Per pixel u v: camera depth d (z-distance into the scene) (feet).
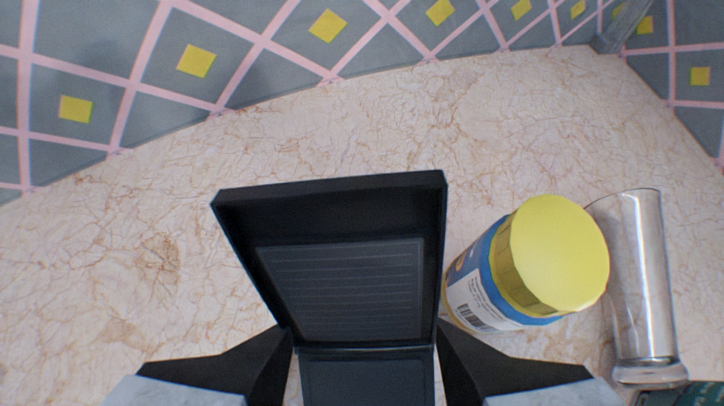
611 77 1.194
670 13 0.962
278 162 0.837
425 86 1.014
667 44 1.035
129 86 0.661
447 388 0.320
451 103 0.984
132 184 0.778
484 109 0.985
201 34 0.648
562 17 1.068
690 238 0.807
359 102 0.958
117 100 0.673
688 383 0.472
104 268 0.658
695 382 0.460
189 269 0.683
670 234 0.809
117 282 0.646
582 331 0.660
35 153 0.644
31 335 0.548
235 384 0.230
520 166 0.884
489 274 0.459
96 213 0.727
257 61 0.797
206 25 0.634
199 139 0.863
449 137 0.914
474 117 0.962
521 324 0.444
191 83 0.755
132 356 0.570
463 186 0.836
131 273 0.661
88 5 0.451
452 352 0.314
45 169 0.704
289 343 0.368
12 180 0.660
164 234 0.718
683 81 1.029
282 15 0.704
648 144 1.002
